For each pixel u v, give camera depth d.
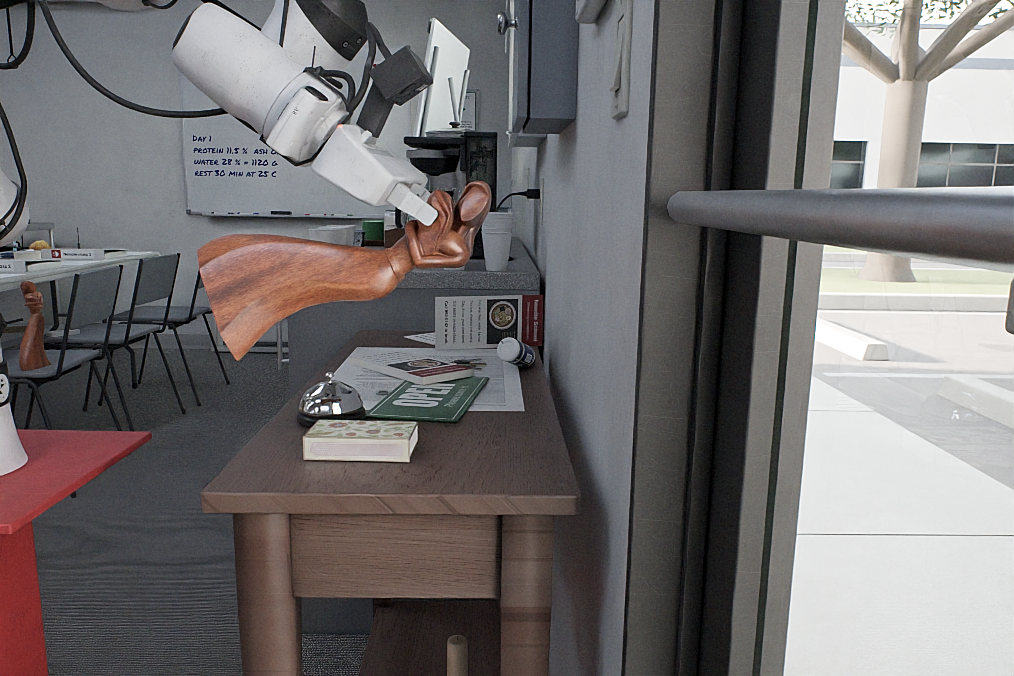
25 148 5.038
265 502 0.739
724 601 0.586
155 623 1.948
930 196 0.216
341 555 0.794
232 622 1.958
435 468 0.812
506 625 0.796
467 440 0.905
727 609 0.579
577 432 1.093
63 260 3.656
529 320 1.466
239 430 3.520
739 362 0.558
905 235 0.223
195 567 2.239
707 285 0.589
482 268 1.844
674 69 0.570
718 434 0.607
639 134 0.658
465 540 0.794
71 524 2.510
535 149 2.270
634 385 0.666
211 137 5.037
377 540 0.792
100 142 5.041
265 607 0.786
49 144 5.036
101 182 5.089
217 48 0.751
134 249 5.175
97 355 3.022
